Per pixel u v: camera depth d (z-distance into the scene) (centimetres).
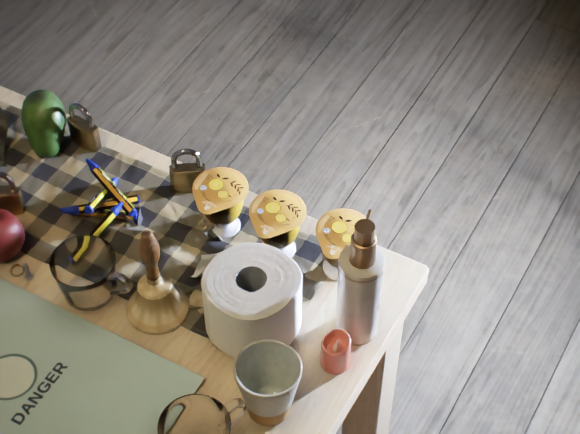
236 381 128.0
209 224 153.7
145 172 161.0
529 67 285.2
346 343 138.4
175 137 268.5
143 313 142.2
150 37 292.0
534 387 223.9
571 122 272.4
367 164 263.1
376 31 293.9
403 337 231.6
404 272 149.6
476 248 246.9
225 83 280.8
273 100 276.9
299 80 281.6
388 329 143.6
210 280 136.6
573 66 285.5
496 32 294.0
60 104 160.9
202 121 272.1
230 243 152.3
